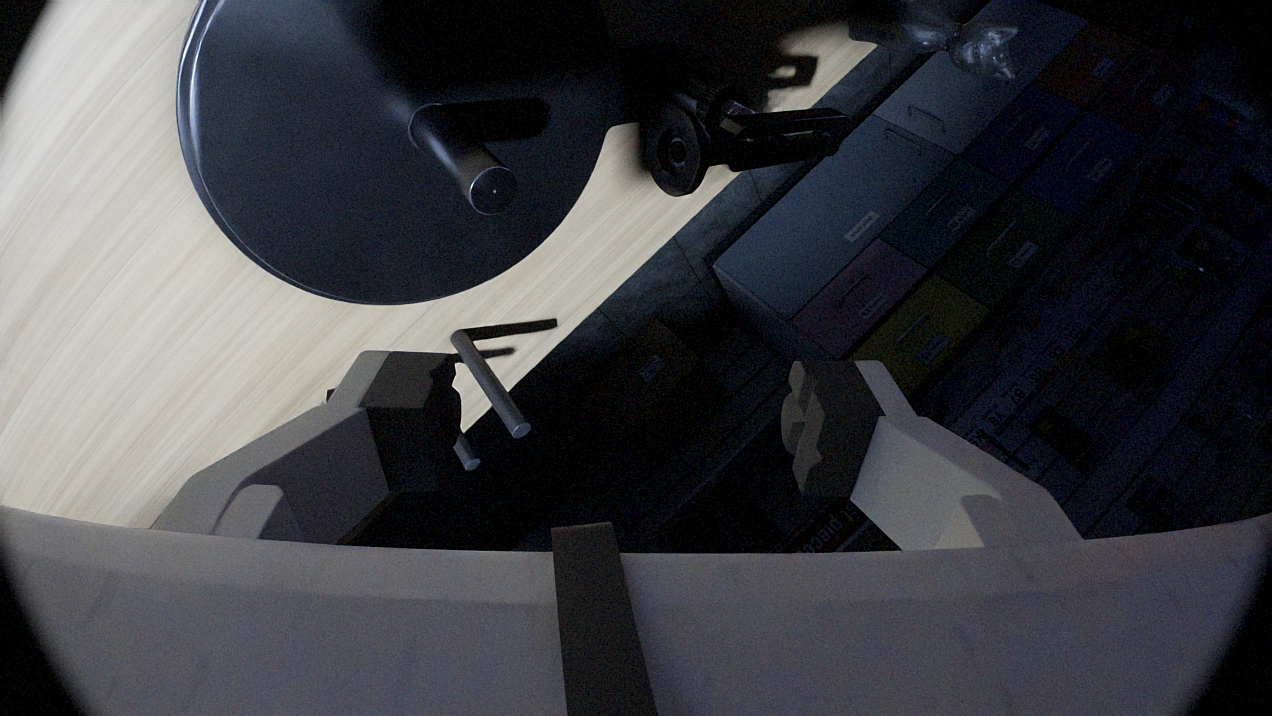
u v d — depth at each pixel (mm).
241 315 268
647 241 408
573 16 263
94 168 195
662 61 311
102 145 193
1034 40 1809
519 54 260
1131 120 1561
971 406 1838
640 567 53
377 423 85
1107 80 1645
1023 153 1660
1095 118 1611
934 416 1701
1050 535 65
